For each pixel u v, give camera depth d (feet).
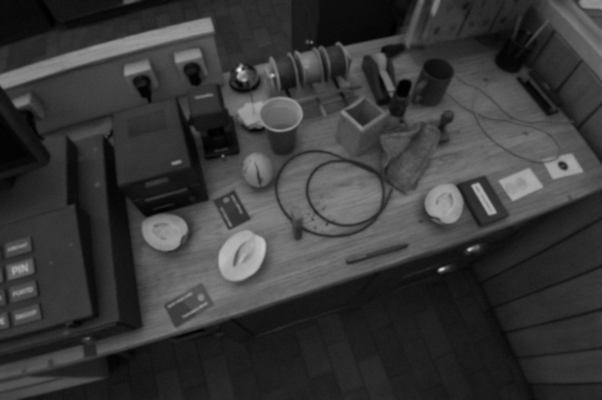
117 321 1.900
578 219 3.242
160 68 2.750
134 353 4.877
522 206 2.588
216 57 2.834
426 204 2.464
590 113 2.815
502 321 4.941
